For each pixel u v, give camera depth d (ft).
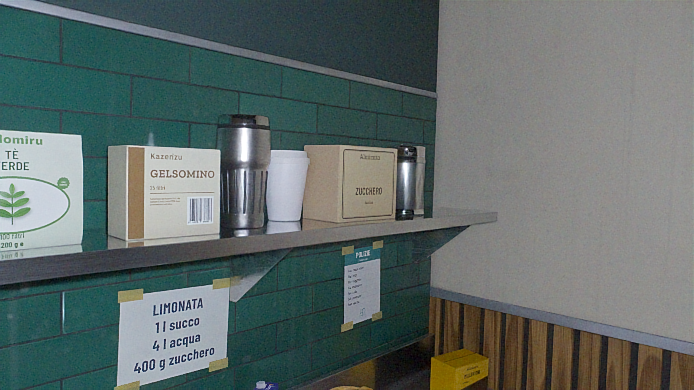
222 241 2.220
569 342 3.860
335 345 3.803
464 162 4.469
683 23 3.341
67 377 2.433
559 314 3.924
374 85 3.985
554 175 3.934
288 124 3.354
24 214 1.813
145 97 2.635
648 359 3.499
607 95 3.665
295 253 3.459
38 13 2.263
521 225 4.123
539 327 4.017
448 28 4.555
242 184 2.541
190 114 2.829
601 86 3.691
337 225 2.835
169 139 2.744
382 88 4.051
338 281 3.791
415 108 4.395
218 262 3.013
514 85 4.142
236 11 3.027
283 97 3.317
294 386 3.456
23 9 2.220
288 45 3.333
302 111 3.440
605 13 3.664
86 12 2.398
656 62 3.451
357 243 3.926
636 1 3.527
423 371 4.536
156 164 2.139
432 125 4.601
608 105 3.661
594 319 3.753
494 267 4.292
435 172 4.677
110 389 2.582
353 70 3.807
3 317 2.221
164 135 2.722
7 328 2.234
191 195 2.254
